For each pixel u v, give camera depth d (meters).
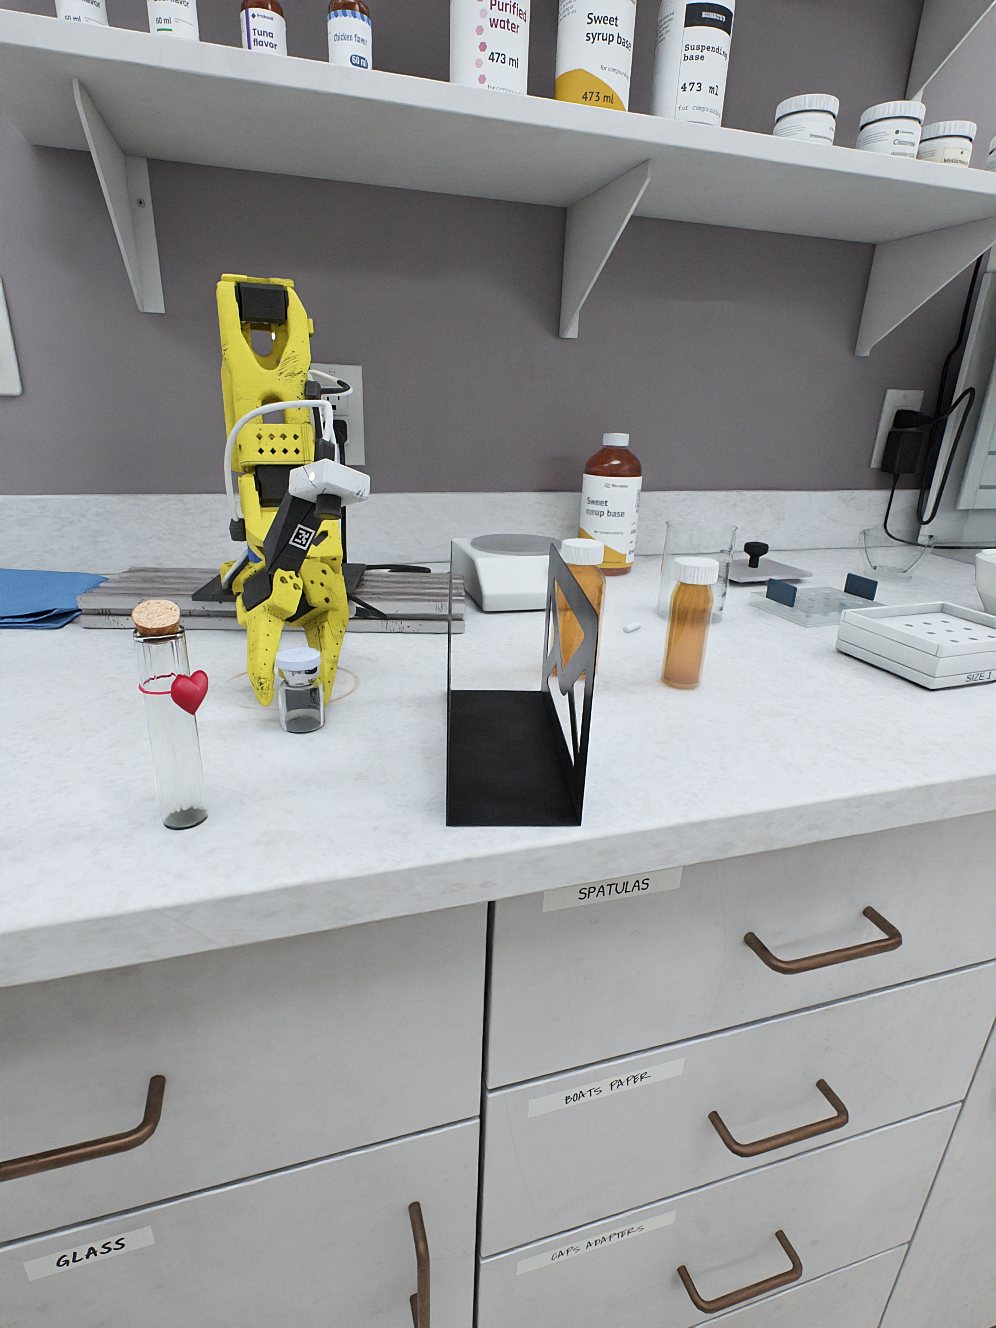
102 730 0.448
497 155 0.660
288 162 0.701
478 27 0.614
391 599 0.644
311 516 0.452
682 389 0.958
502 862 0.347
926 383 1.069
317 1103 0.397
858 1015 0.525
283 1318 0.454
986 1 0.799
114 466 0.792
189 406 0.793
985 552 0.745
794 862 0.444
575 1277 0.537
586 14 0.636
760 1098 0.526
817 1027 0.515
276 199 0.749
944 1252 0.723
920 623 0.628
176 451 0.805
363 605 0.539
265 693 0.438
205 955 0.342
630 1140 0.496
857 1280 0.685
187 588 0.667
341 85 0.536
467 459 0.906
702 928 0.440
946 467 1.011
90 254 0.720
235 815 0.364
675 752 0.445
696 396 0.967
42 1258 0.377
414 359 0.845
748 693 0.540
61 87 0.541
